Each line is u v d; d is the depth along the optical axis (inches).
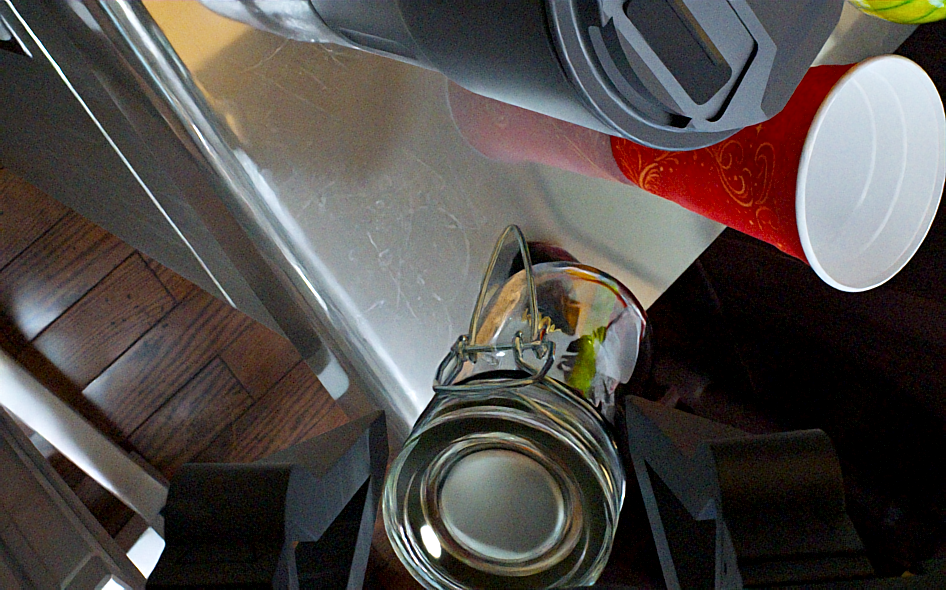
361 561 9.33
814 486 7.29
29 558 15.74
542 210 18.15
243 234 16.02
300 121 15.45
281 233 15.79
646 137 11.51
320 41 15.32
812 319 57.08
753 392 66.65
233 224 16.04
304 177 15.69
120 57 14.34
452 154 16.95
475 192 17.35
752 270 57.82
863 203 17.31
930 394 53.83
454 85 16.67
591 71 10.91
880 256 16.69
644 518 69.82
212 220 16.84
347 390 18.22
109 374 48.48
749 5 10.93
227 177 15.25
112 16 13.87
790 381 63.13
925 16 18.87
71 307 46.83
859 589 6.53
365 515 9.50
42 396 41.31
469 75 12.71
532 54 11.15
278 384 53.27
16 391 40.71
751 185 15.87
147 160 21.75
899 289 50.01
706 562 8.81
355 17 14.22
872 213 17.14
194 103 14.61
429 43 12.78
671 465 8.65
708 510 7.79
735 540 7.03
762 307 59.87
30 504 16.04
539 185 18.00
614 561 49.85
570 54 10.72
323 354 17.66
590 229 18.81
